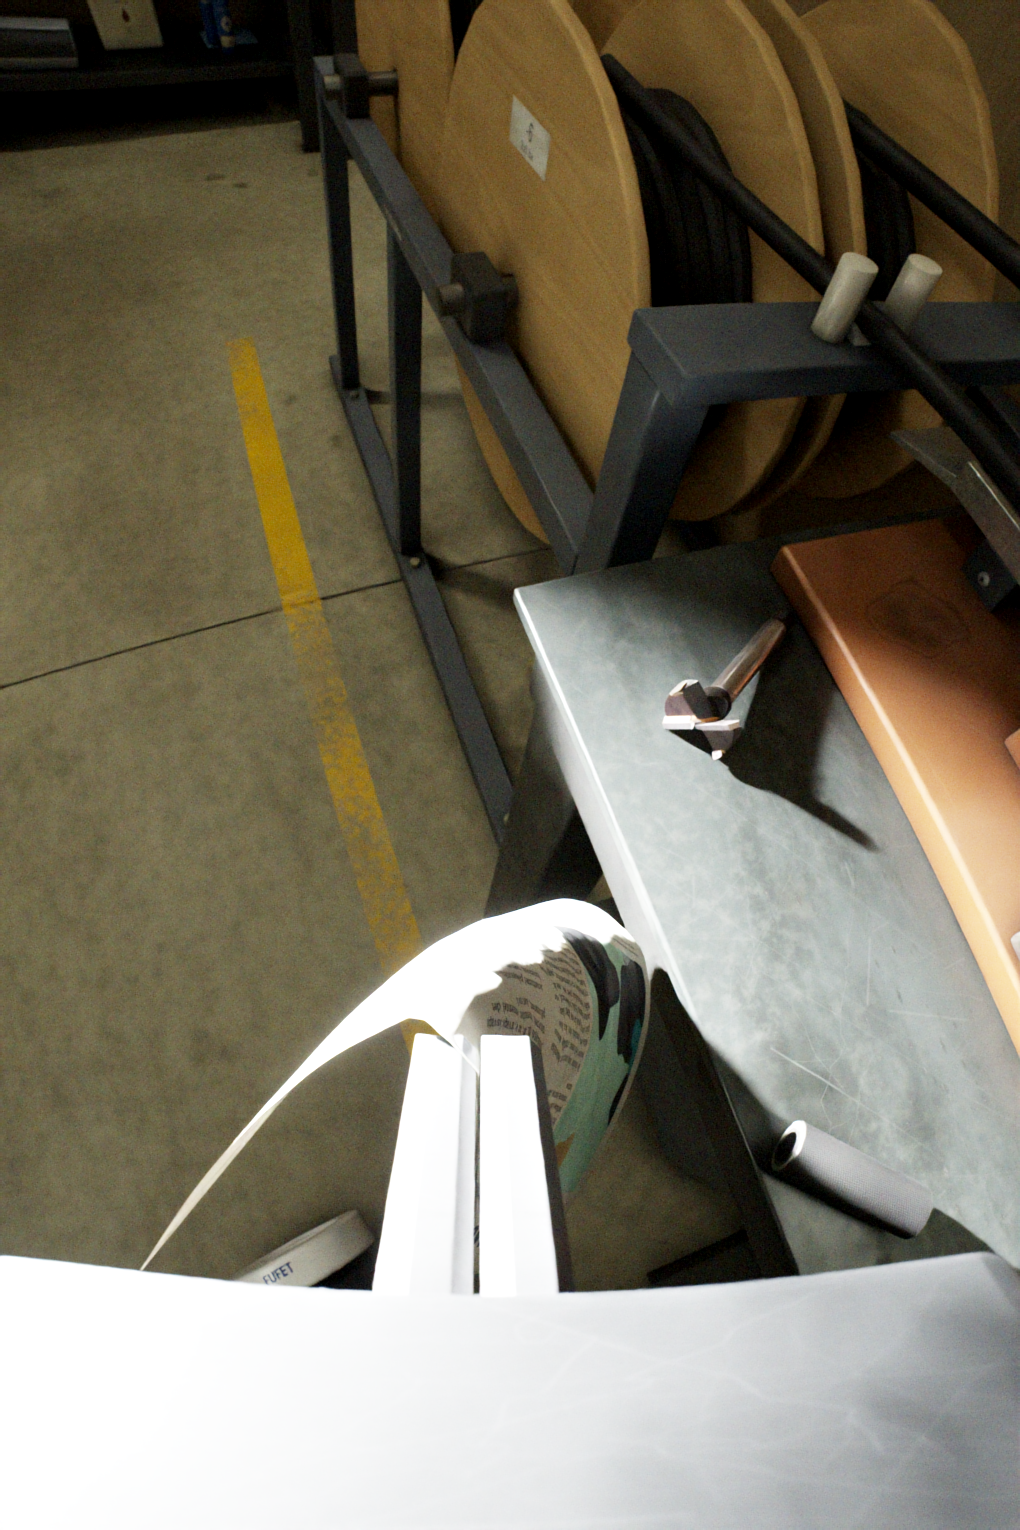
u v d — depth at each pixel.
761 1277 0.802
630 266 0.487
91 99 2.279
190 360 1.685
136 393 1.624
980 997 0.299
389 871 1.217
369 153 0.875
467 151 0.688
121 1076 1.038
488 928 0.229
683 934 0.299
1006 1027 0.294
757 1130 0.270
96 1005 1.077
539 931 0.220
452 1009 0.121
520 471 0.667
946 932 0.310
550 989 0.179
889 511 1.053
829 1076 0.280
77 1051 1.044
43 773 1.221
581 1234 1.016
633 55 0.619
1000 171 0.702
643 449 0.451
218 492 1.510
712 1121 0.329
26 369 1.640
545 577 1.491
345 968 1.147
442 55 0.741
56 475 1.499
